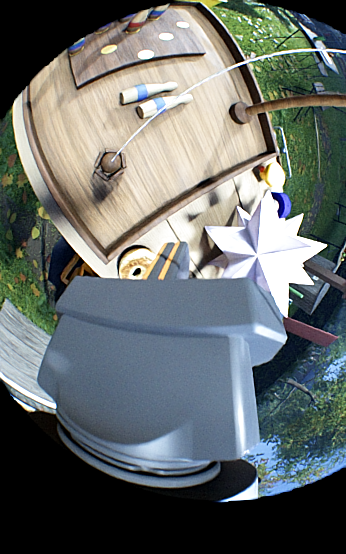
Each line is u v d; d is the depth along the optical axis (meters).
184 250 0.110
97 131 0.157
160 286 0.058
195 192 0.293
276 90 1.022
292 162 1.616
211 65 0.179
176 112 0.217
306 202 2.203
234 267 0.305
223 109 0.260
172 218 0.334
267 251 0.282
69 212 0.168
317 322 4.119
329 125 1.887
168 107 0.189
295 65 0.883
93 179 0.194
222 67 0.192
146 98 0.172
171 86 0.167
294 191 1.883
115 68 0.088
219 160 0.318
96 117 0.141
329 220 3.237
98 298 0.051
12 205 0.316
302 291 2.139
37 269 0.580
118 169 0.214
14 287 0.421
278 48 0.596
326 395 5.555
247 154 0.351
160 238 0.337
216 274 0.489
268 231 0.285
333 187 2.833
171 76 0.164
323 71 0.676
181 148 0.261
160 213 0.277
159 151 0.241
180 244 0.116
